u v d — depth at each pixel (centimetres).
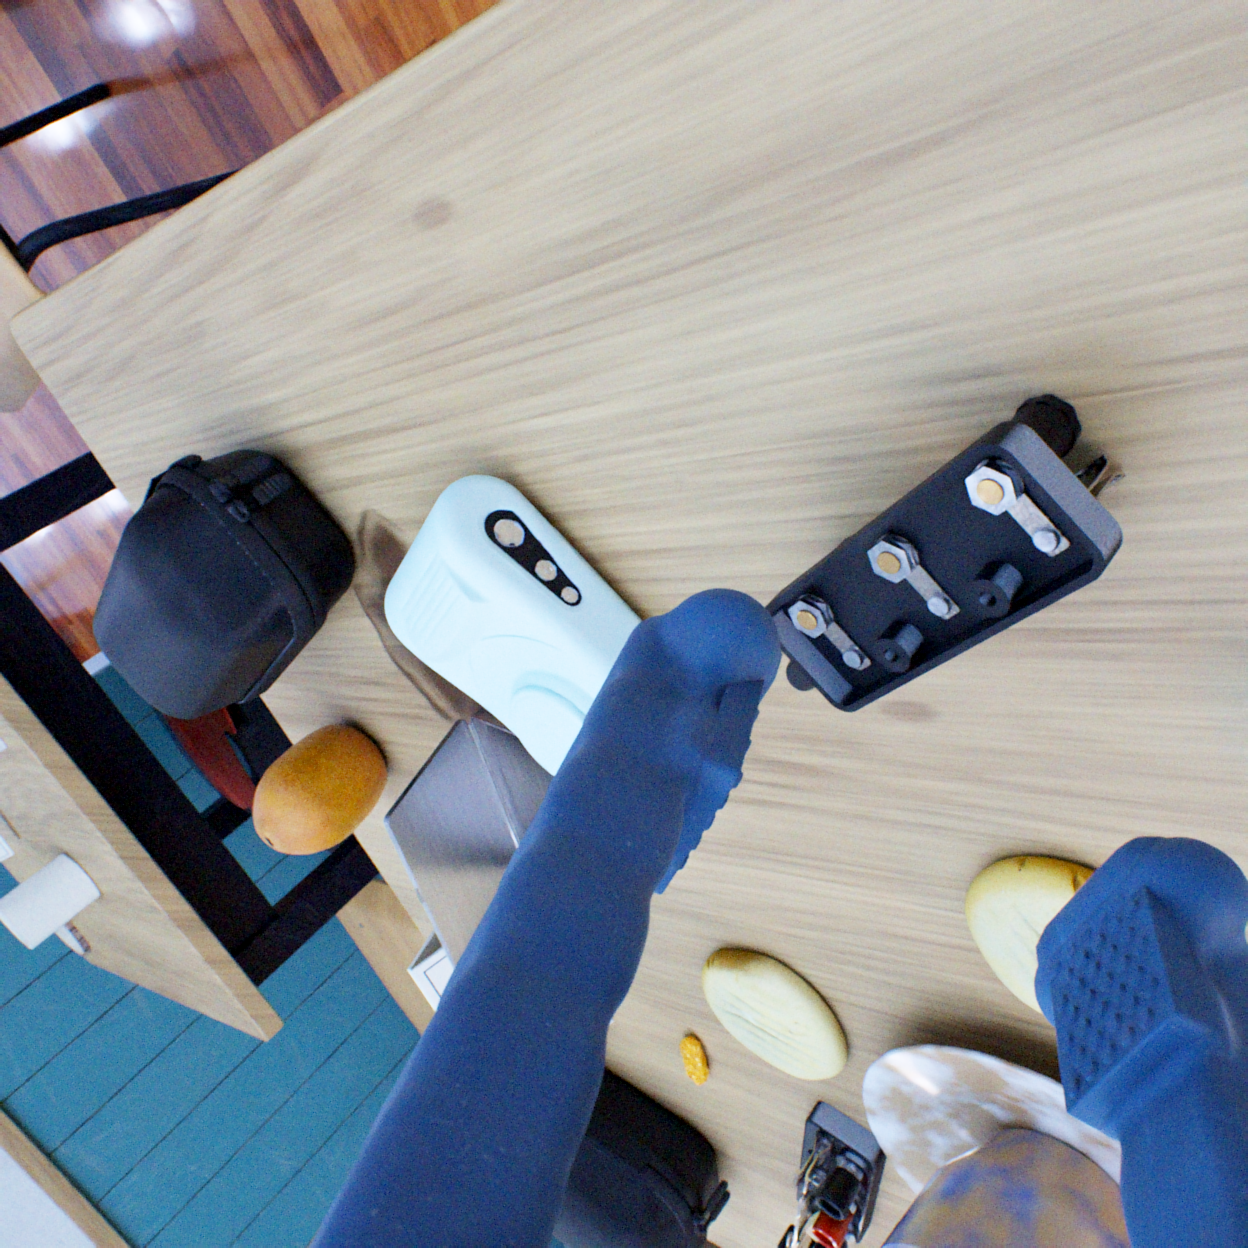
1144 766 29.9
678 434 33.3
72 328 53.2
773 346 29.3
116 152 182.4
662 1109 64.4
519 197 31.7
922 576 27.1
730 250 28.5
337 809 56.8
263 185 38.4
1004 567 25.4
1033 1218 37.8
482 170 32.0
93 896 132.4
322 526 47.5
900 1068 43.0
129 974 156.7
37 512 118.5
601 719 15.6
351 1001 223.0
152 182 181.1
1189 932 17.5
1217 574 25.6
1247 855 29.6
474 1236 9.2
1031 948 34.8
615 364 33.2
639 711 15.9
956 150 23.7
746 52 25.2
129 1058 196.1
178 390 50.4
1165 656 27.6
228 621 44.9
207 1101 204.2
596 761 14.6
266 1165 210.5
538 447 37.5
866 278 26.6
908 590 27.7
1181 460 24.6
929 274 25.6
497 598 37.2
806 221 26.7
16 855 155.6
